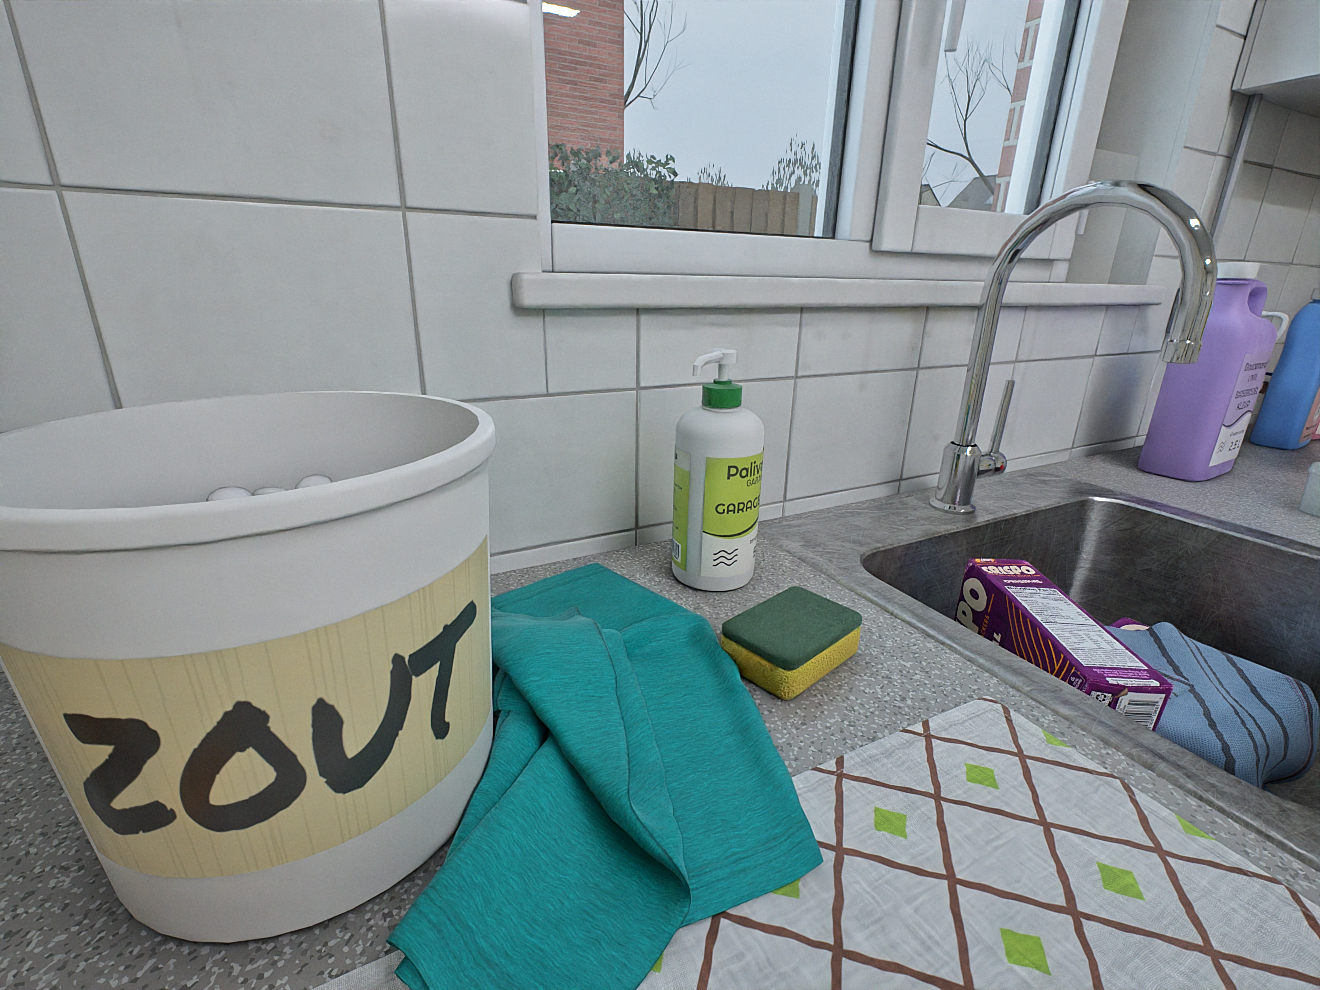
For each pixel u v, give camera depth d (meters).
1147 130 0.952
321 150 0.439
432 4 0.444
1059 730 0.390
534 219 0.523
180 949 0.255
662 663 0.446
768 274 0.792
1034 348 0.897
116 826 0.231
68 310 0.403
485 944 0.250
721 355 0.506
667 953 0.256
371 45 0.434
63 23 0.364
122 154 0.392
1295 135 1.058
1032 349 0.895
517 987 0.240
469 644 0.288
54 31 0.363
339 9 0.421
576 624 0.429
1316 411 1.068
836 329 0.711
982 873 0.294
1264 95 0.944
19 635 0.200
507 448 0.570
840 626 0.443
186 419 0.333
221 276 0.434
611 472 0.630
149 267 0.415
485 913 0.259
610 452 0.622
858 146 0.801
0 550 0.186
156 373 0.434
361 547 0.221
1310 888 0.291
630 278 0.556
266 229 0.438
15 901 0.273
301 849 0.245
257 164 0.425
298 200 0.442
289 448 0.366
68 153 0.381
